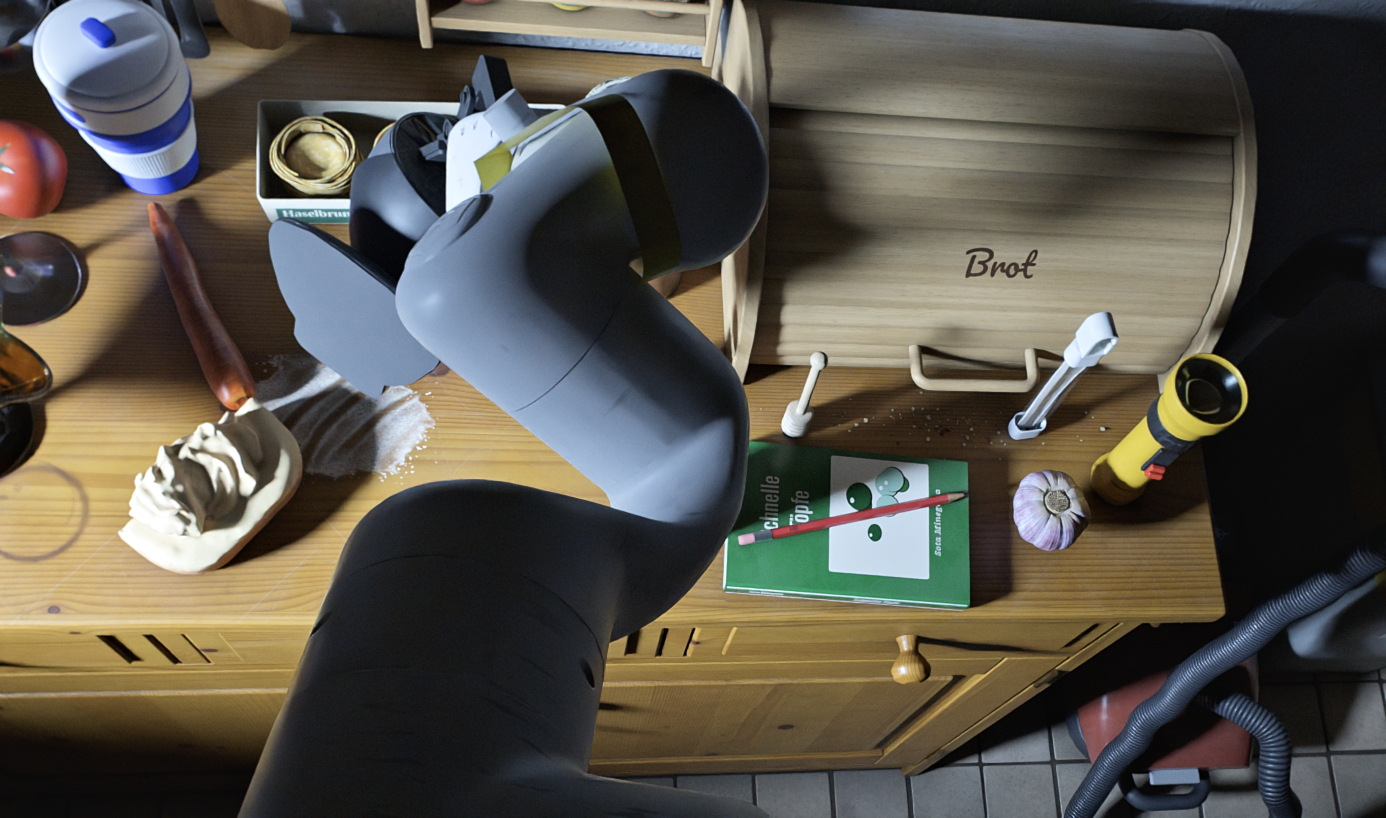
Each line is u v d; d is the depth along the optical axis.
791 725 1.442
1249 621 1.366
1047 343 0.983
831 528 0.953
